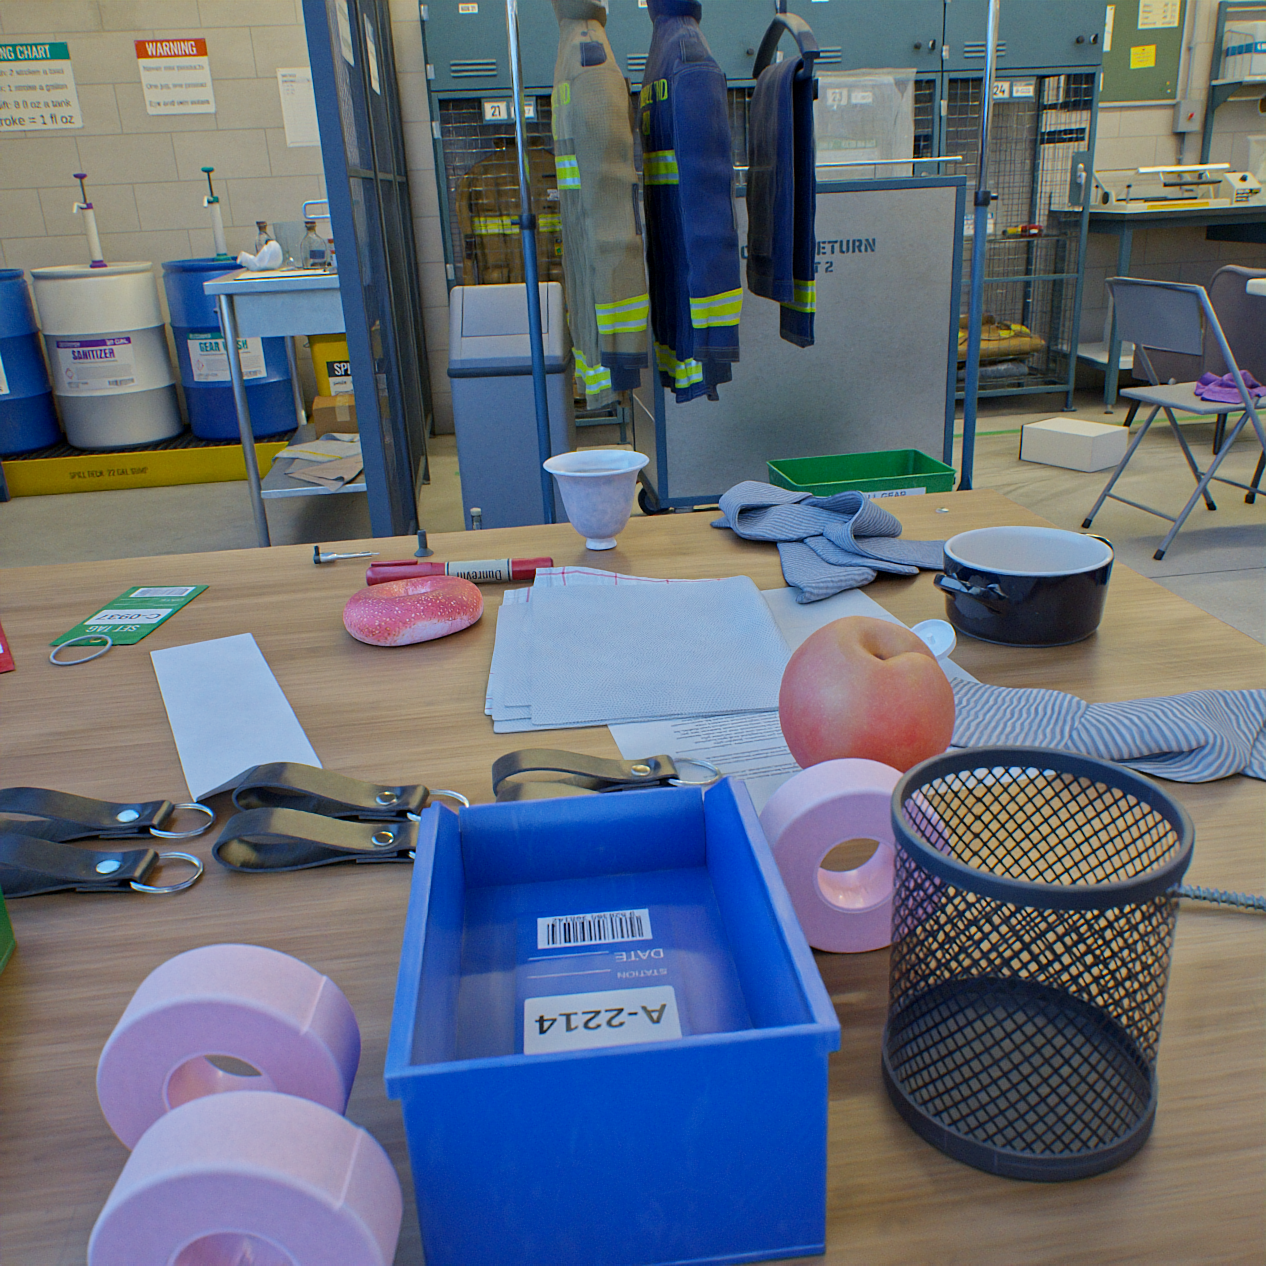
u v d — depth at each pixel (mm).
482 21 4685
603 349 2735
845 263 3478
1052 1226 318
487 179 5167
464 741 614
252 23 5082
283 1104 281
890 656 527
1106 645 696
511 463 3637
